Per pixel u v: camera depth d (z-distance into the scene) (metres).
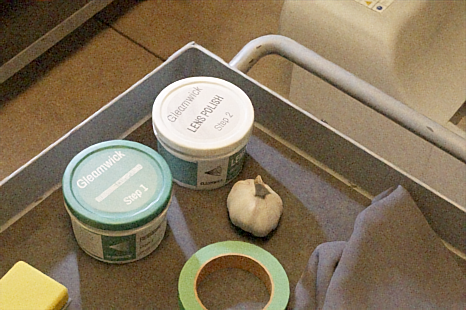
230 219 0.895
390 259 0.853
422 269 0.864
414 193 0.902
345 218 0.927
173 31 2.339
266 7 2.426
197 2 2.425
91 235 0.845
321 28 1.898
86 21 2.348
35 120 2.097
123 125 0.982
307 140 0.969
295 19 1.928
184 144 0.889
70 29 2.109
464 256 0.902
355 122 1.992
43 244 0.885
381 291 0.829
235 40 2.327
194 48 1.010
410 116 0.952
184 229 0.906
